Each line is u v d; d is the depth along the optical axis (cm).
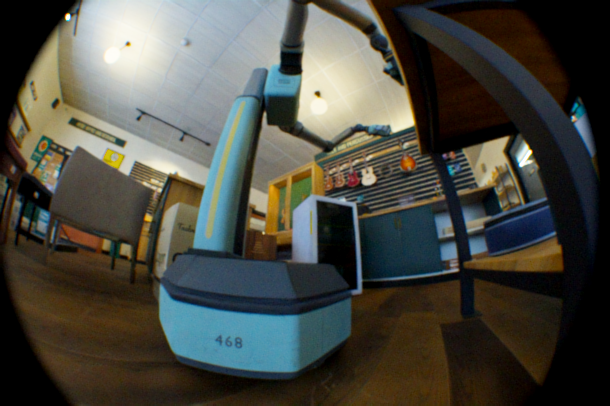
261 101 71.3
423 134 58.1
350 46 159.6
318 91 235.9
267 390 19.0
